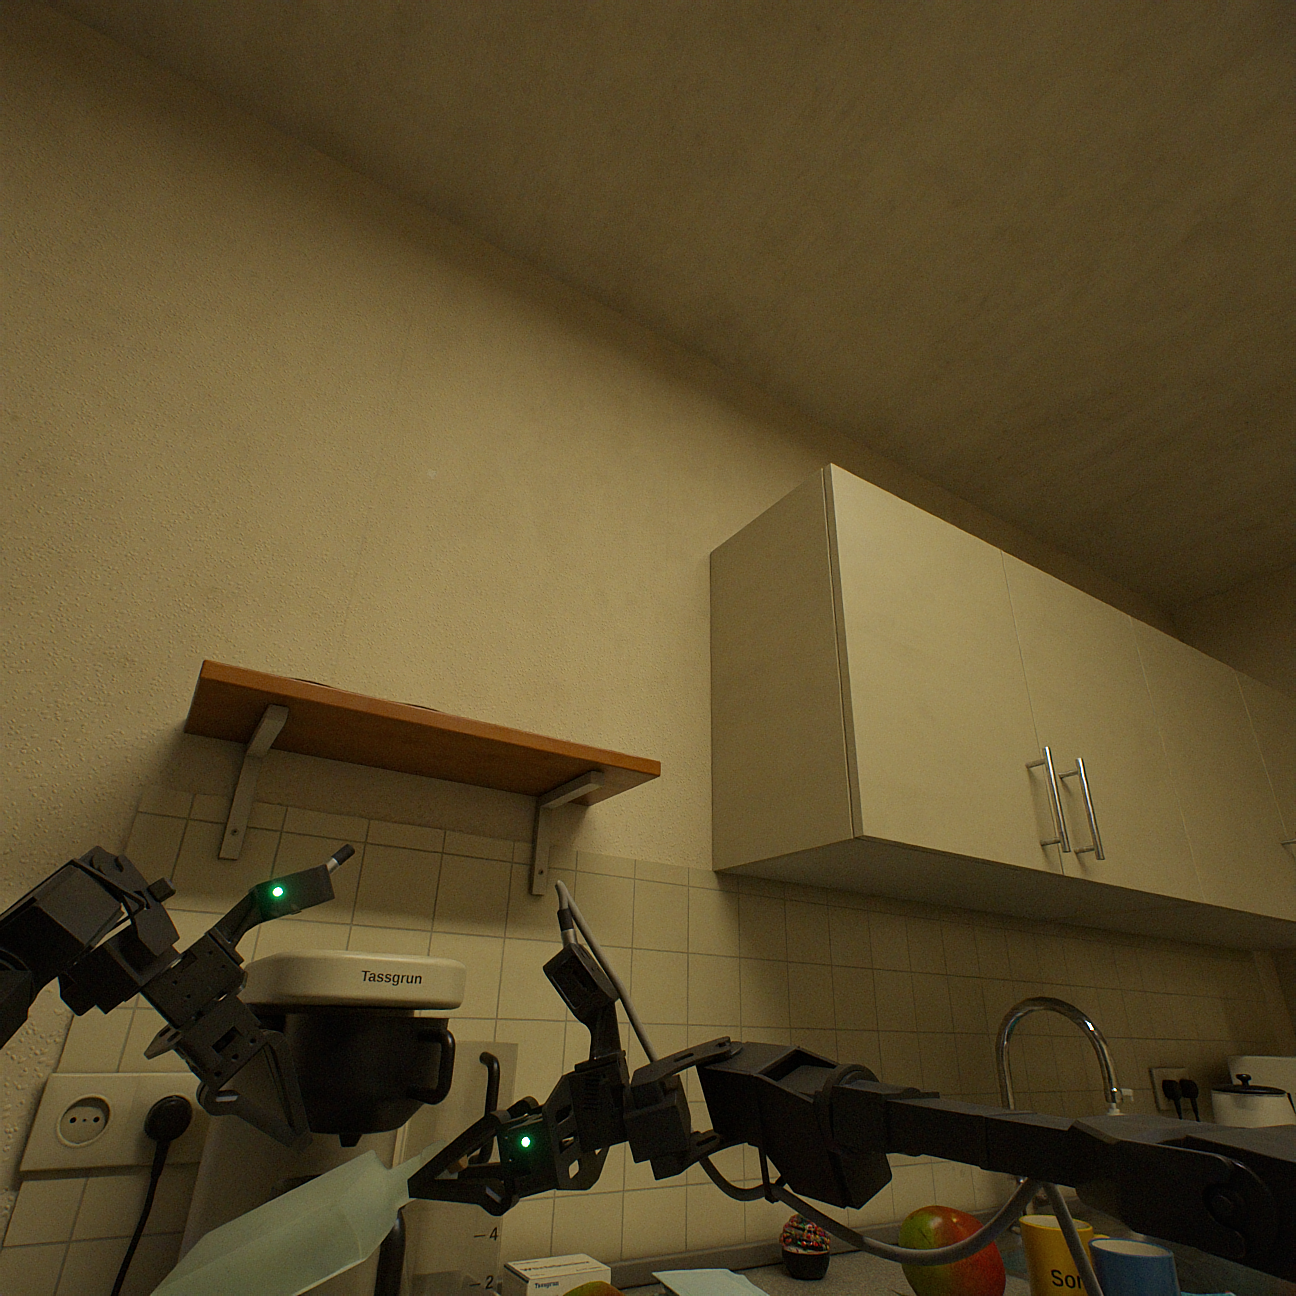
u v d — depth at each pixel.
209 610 0.992
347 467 1.169
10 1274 0.699
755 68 1.217
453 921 1.017
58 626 0.897
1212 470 2.045
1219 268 1.512
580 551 1.359
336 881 0.957
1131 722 1.548
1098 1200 0.287
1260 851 1.668
